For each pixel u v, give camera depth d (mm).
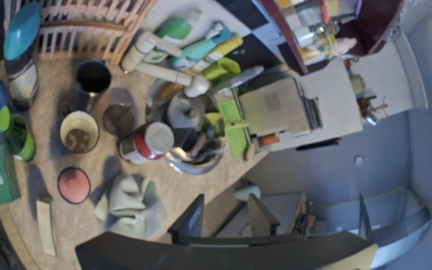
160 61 560
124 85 428
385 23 218
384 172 1325
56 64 255
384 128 1288
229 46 569
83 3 176
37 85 187
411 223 541
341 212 1712
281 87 804
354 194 1594
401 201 1093
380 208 1352
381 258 636
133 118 436
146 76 499
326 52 461
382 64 775
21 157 118
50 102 245
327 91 904
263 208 85
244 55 793
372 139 1403
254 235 96
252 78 1187
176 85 678
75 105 278
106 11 222
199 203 107
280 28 258
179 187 511
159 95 681
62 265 157
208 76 740
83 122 280
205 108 805
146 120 467
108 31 276
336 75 847
